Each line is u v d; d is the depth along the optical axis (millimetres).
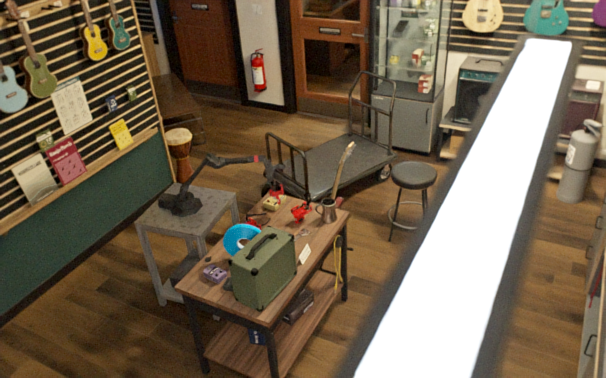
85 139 3930
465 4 4632
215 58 6466
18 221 3467
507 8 4486
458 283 308
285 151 5483
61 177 3751
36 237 3760
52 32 3490
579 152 4155
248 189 4923
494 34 4649
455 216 362
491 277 311
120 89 4124
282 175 4442
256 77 5994
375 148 4825
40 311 3765
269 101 6307
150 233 4453
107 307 3754
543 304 3510
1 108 3181
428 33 4689
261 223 3212
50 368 3336
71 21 3600
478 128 469
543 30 4329
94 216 4204
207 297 2712
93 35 3654
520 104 500
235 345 3154
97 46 3710
